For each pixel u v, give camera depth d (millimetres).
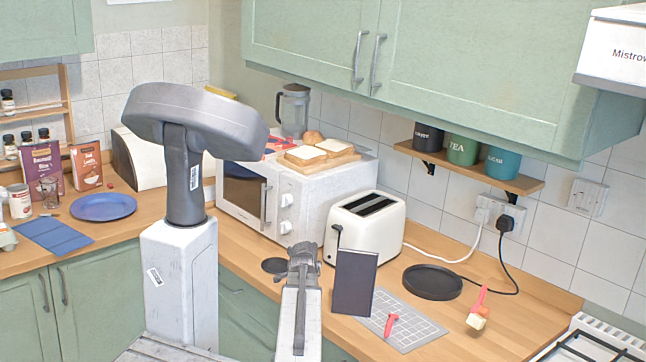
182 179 897
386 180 2168
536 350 1606
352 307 1690
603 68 1095
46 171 2257
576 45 1258
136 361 928
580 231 1675
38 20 1957
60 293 2075
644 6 1151
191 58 2739
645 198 1524
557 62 1297
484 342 1621
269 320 1945
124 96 2594
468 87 1476
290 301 1394
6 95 2231
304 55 1879
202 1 2675
